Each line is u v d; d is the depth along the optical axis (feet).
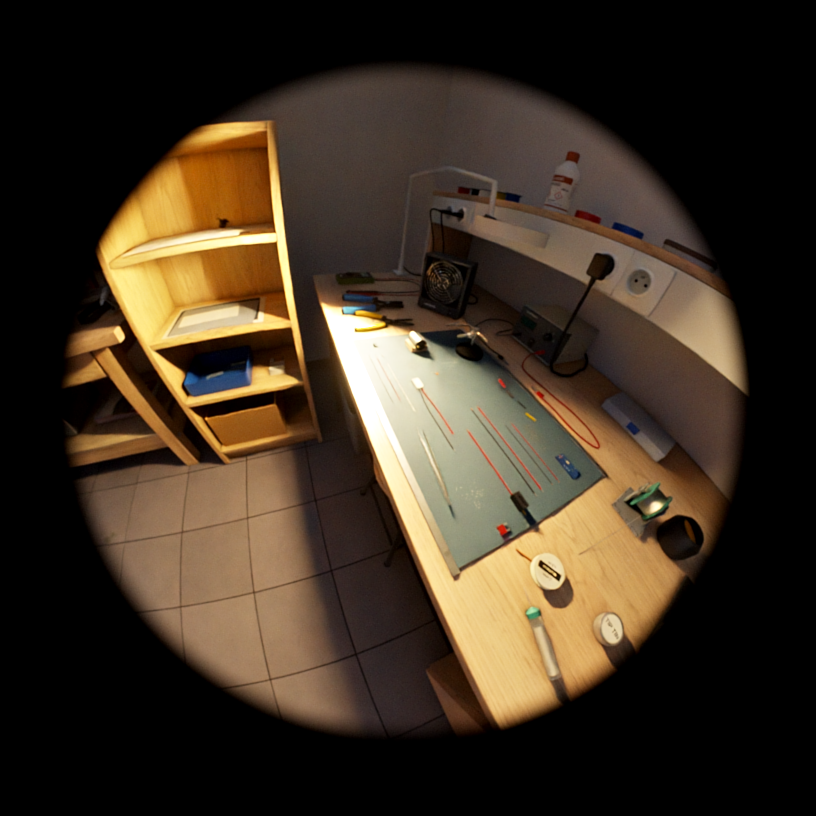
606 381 1.845
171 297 2.291
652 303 0.963
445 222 2.389
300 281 3.828
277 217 1.637
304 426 3.709
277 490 3.224
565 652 0.572
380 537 2.978
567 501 1.003
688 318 0.833
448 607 0.686
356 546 2.857
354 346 1.689
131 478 2.817
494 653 0.584
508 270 2.670
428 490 0.988
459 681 1.307
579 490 1.050
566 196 1.413
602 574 0.768
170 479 2.986
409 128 2.692
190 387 2.389
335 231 3.478
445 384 1.504
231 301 2.554
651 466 1.207
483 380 1.586
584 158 1.453
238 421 3.025
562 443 1.262
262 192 2.021
